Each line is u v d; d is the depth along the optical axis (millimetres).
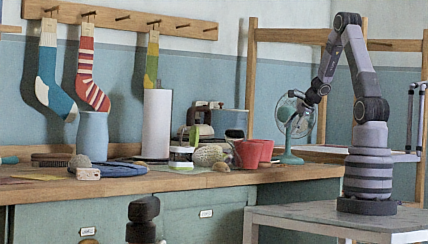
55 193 2810
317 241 4253
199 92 4455
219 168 3582
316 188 4259
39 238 2787
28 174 3108
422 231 3206
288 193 4337
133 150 4076
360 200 3411
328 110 5346
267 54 4880
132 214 1188
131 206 1189
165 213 3244
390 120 5142
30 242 2761
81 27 3739
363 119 3439
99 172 3065
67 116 3695
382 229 3098
